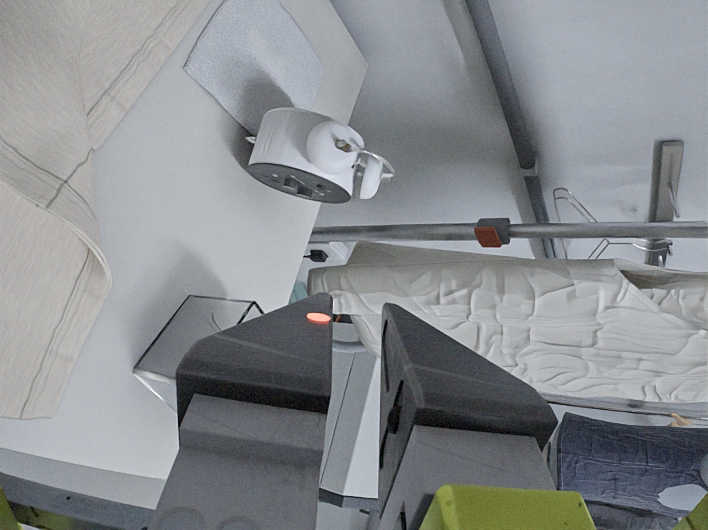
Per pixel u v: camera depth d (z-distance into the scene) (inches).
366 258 24.49
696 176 25.59
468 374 3.56
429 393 3.11
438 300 19.14
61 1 9.28
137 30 12.44
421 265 19.45
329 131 13.95
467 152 30.03
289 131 14.72
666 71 20.02
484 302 18.20
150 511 2.82
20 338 10.04
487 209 35.53
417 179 34.37
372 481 51.03
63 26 9.51
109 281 11.60
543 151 27.89
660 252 33.26
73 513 2.66
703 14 16.79
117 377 12.50
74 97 10.39
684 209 28.65
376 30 22.96
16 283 9.95
